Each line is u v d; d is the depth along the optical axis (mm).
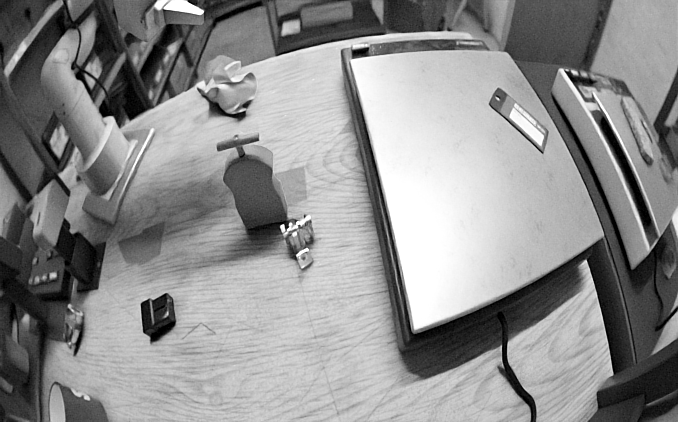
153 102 1463
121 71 1165
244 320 299
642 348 155
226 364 276
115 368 266
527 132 289
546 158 271
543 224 233
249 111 461
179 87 1884
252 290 315
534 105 315
